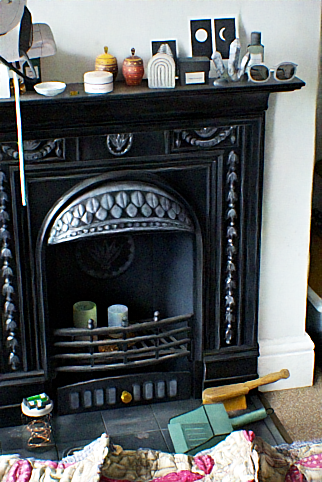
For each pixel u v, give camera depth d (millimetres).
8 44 1992
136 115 2517
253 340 2855
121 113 2511
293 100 2646
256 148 2634
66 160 2545
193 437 2725
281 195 2747
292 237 2806
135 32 2480
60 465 1624
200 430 2756
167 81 2422
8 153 2498
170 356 2832
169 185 2619
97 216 2558
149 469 1601
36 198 2566
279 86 2461
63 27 2435
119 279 3020
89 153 2552
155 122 2540
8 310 2664
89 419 2820
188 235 2769
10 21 1755
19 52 2010
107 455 1545
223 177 2652
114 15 2452
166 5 2472
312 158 2725
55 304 2924
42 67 2461
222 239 2724
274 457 1617
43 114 2462
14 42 1991
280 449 1733
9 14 1724
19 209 2561
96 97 2367
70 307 3019
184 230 2636
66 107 2456
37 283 2652
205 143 2605
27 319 2688
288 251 2820
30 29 2011
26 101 2333
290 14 2553
